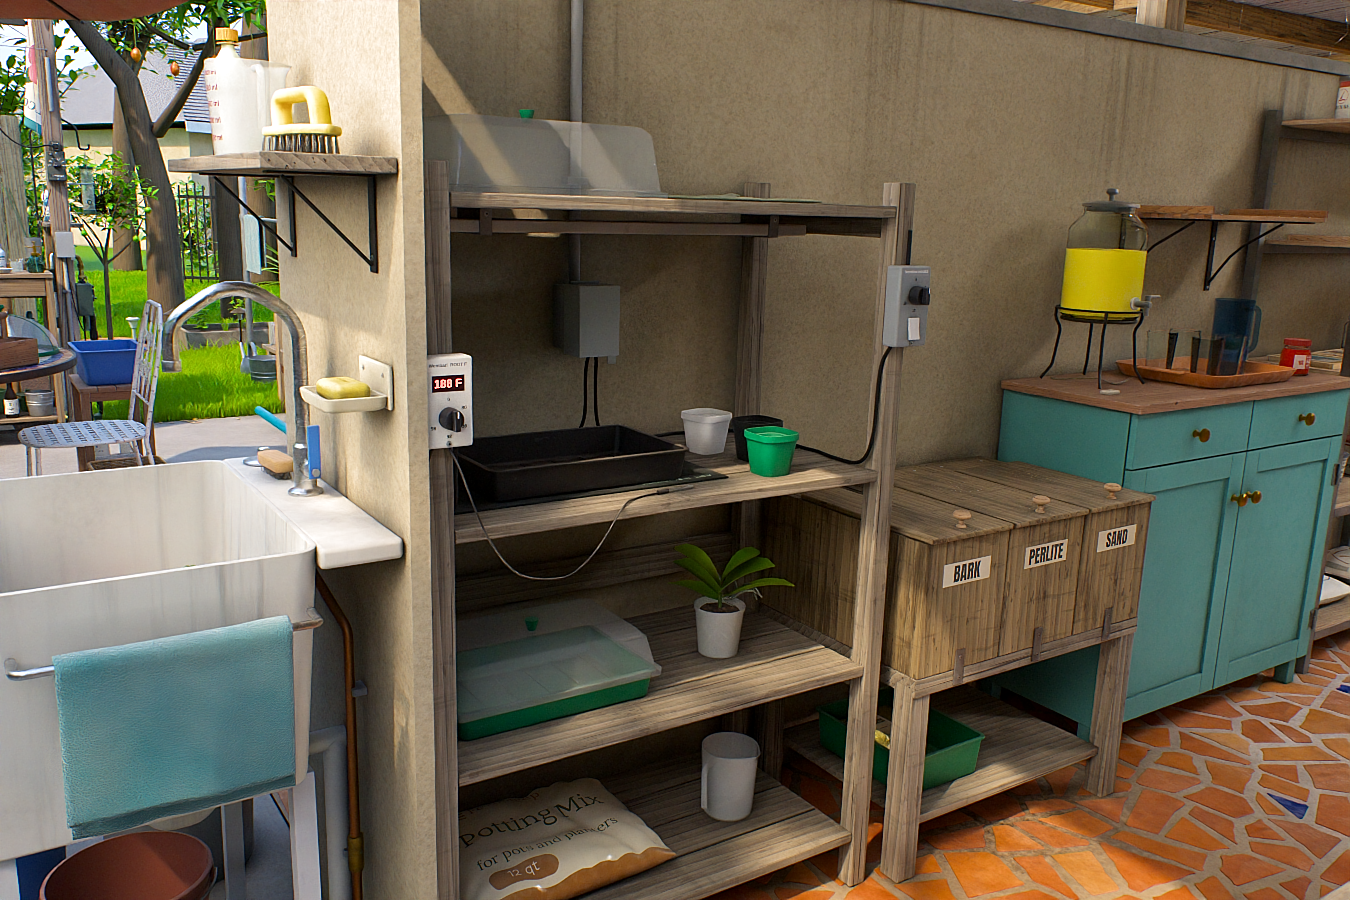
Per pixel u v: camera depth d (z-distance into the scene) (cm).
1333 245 314.4
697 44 216.1
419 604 152.1
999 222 272.6
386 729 166.5
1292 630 315.1
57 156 577.7
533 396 211.6
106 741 128.0
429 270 147.7
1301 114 335.7
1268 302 346.1
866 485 204.8
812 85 233.2
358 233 155.4
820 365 249.8
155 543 187.8
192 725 133.1
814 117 235.2
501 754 172.4
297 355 166.1
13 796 131.4
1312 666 336.8
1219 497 280.0
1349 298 373.1
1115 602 243.3
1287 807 254.9
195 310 157.1
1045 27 268.0
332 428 175.1
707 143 221.8
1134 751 279.6
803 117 233.6
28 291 562.3
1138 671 275.2
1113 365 309.0
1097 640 242.4
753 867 205.1
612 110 208.9
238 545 181.9
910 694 213.2
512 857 191.8
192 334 893.9
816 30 231.0
